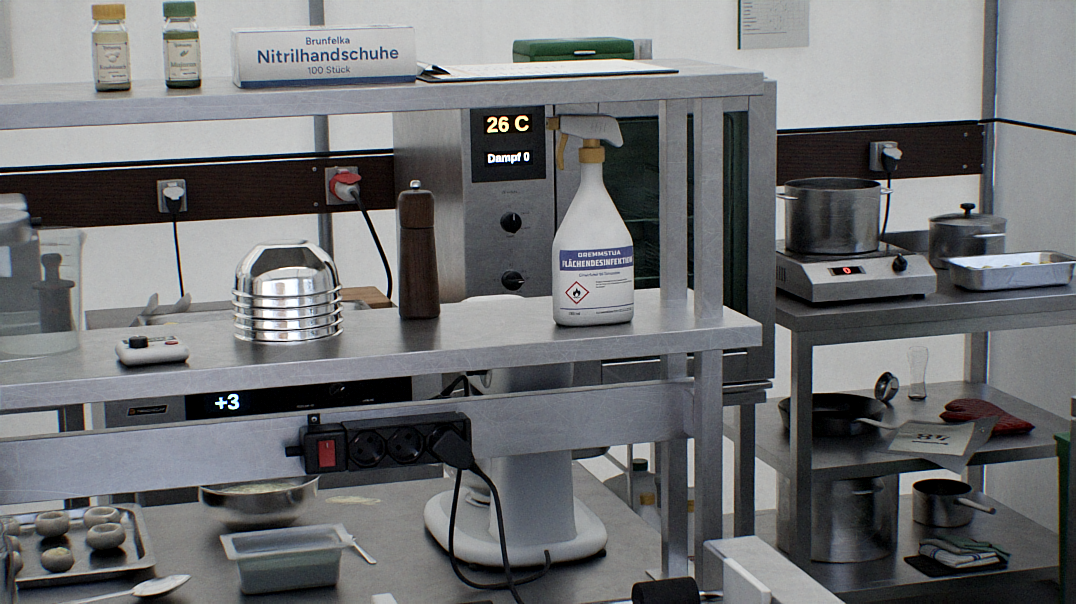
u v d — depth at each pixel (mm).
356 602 2564
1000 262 4780
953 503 5034
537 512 2679
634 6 4988
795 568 2219
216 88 2223
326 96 2178
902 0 5192
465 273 4123
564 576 2651
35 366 2226
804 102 5181
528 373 2622
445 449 2363
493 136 4080
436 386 4187
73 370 2202
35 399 2149
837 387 5362
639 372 4280
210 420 2358
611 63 2448
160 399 4020
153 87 2257
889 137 5185
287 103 2167
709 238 2409
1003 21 5226
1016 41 5171
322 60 2229
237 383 2211
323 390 4116
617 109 4149
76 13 4593
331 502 3018
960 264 4750
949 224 4910
